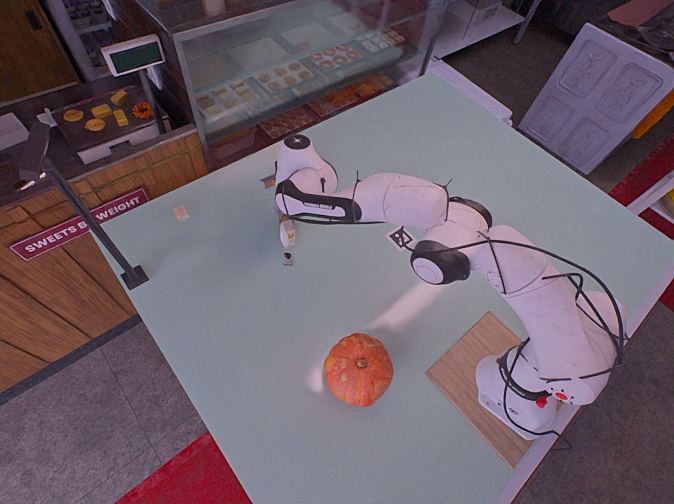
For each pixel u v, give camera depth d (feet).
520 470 2.997
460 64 11.289
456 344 3.445
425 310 3.666
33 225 3.592
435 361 3.398
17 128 4.290
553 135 9.090
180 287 3.527
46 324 4.677
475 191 4.618
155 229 3.842
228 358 3.221
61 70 8.224
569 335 2.158
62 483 4.832
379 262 3.910
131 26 4.021
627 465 5.665
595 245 4.348
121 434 5.194
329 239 4.001
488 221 2.512
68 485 4.827
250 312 3.466
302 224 4.071
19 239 3.615
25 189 3.391
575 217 4.557
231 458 2.825
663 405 6.229
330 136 4.883
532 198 4.656
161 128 4.183
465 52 11.698
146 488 4.883
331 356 3.065
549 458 5.604
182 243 3.786
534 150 5.165
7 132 4.241
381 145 4.892
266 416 3.006
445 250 2.253
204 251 3.763
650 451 5.810
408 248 2.413
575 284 2.232
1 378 4.837
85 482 4.862
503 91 10.749
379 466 2.899
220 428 2.926
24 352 4.755
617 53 7.309
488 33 10.947
